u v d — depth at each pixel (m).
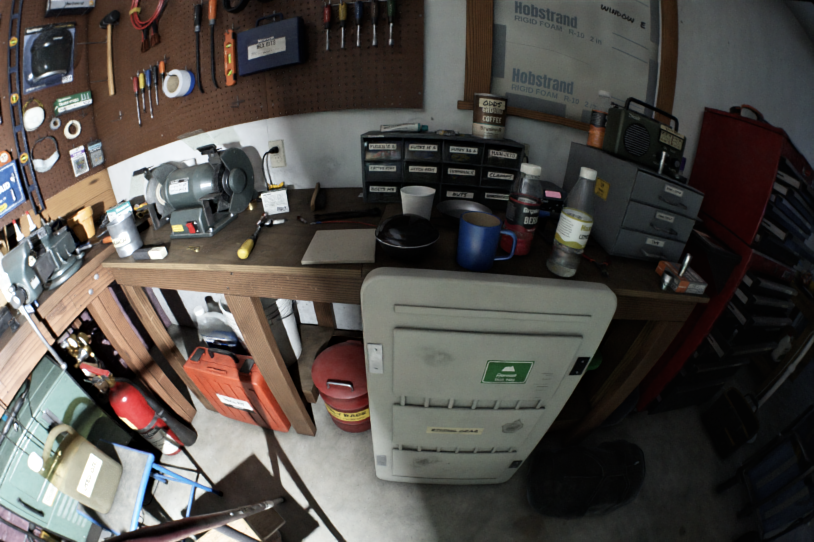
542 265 0.557
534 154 0.850
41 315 0.379
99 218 0.918
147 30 0.502
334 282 0.589
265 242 0.643
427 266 0.546
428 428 0.716
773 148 0.235
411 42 0.654
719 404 0.818
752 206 0.395
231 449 1.034
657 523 0.602
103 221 0.870
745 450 0.630
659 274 0.539
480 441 0.738
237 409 1.052
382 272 0.507
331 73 0.733
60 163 0.625
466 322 0.531
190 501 0.659
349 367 1.036
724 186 0.515
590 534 0.681
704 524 0.465
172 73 0.625
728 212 0.518
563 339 0.518
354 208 0.812
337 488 0.948
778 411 0.655
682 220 0.493
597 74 0.624
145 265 0.594
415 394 0.641
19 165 0.377
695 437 0.868
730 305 0.545
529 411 0.648
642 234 0.547
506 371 0.576
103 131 0.798
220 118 0.828
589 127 0.658
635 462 0.692
